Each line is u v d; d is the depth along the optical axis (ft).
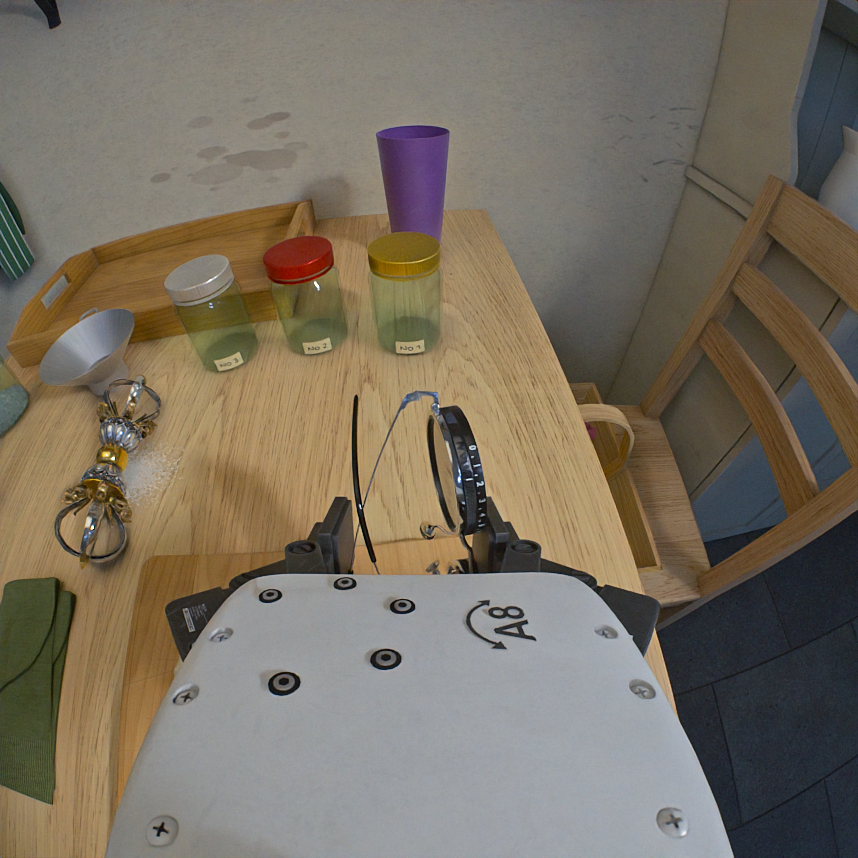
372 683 0.205
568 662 0.224
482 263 1.757
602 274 2.654
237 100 1.613
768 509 2.830
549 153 1.996
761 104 1.318
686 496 2.126
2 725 0.534
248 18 1.296
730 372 1.770
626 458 1.892
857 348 1.410
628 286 2.738
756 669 2.602
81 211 1.859
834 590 2.920
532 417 1.177
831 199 1.298
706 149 1.828
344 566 0.497
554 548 0.919
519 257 2.528
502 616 0.274
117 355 1.178
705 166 1.881
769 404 1.505
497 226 2.349
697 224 2.086
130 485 1.028
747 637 2.800
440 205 1.605
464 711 0.185
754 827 1.724
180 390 1.277
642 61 1.550
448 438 0.469
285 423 1.175
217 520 0.969
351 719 0.177
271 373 1.315
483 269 1.721
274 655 0.226
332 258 1.189
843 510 1.031
